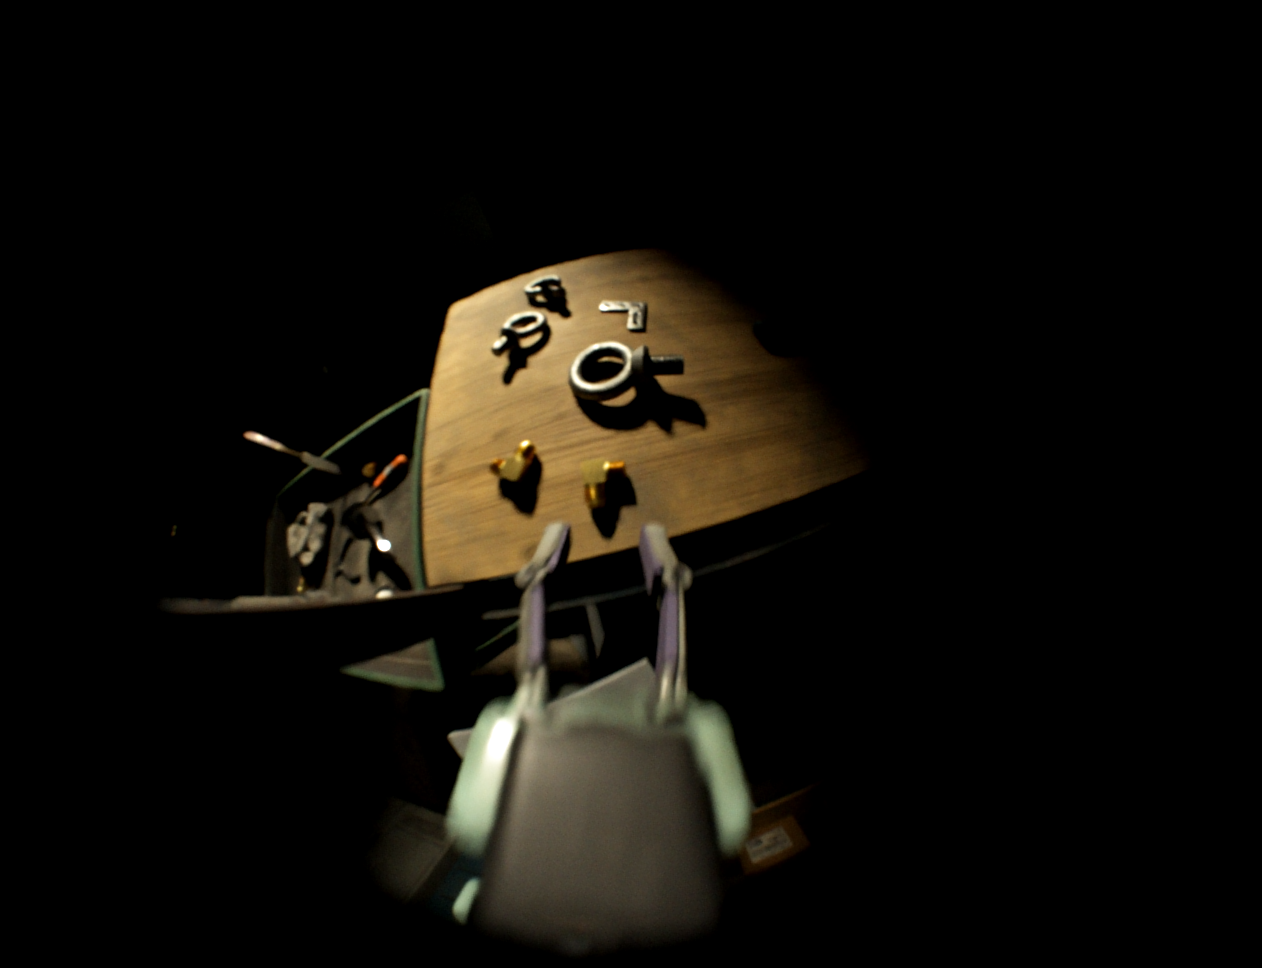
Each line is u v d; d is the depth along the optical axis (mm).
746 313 248
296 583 316
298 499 377
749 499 192
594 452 217
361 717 885
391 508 320
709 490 198
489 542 207
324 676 979
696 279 274
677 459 207
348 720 872
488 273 980
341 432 1559
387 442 358
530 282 310
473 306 313
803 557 936
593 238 1033
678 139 606
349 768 724
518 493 215
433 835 429
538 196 694
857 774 388
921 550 801
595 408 229
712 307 254
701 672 871
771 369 222
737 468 199
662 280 278
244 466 2245
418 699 926
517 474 199
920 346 170
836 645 793
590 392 211
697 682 860
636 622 951
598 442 219
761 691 802
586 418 227
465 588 202
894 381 202
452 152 367
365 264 663
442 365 279
